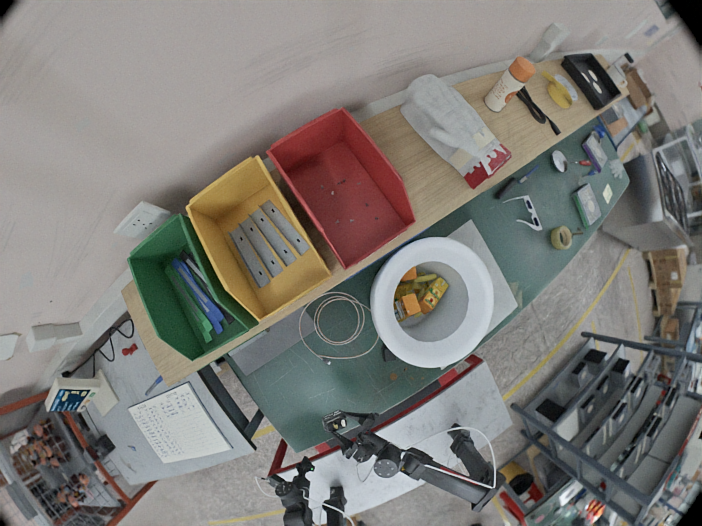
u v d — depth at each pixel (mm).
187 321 491
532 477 1287
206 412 676
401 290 726
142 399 681
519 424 1600
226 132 396
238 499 1576
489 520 1550
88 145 205
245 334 498
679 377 454
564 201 857
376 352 838
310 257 499
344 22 278
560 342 1623
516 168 510
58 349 538
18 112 75
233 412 819
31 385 494
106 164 259
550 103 520
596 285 1640
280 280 497
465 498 437
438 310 790
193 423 667
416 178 509
